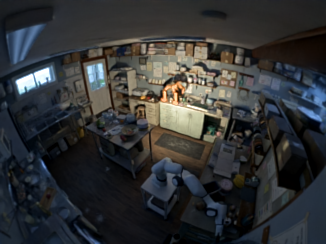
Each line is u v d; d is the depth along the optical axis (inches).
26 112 84.98
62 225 23.80
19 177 45.80
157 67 147.04
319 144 17.73
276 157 24.07
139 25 36.47
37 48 29.32
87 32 33.58
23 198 35.47
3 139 35.17
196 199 48.84
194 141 136.30
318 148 17.03
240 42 61.04
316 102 66.34
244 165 62.35
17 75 65.97
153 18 27.82
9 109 46.84
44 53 48.93
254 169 52.70
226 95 123.53
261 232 19.36
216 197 48.74
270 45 35.51
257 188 40.46
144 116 165.82
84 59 120.94
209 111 116.46
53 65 98.02
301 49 13.46
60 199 43.29
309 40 9.94
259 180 41.78
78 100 139.55
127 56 159.57
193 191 39.08
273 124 31.80
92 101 145.54
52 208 38.33
